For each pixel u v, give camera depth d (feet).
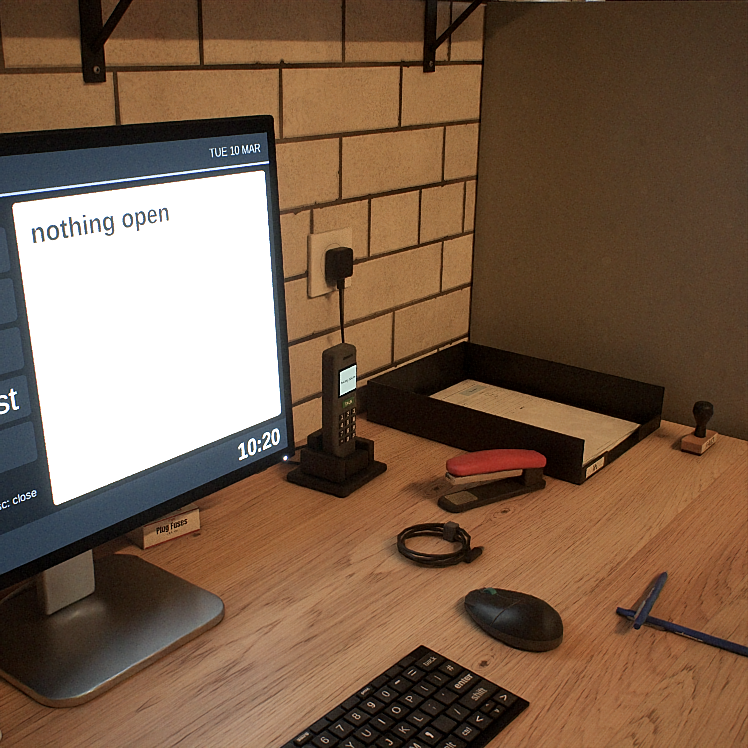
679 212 4.544
